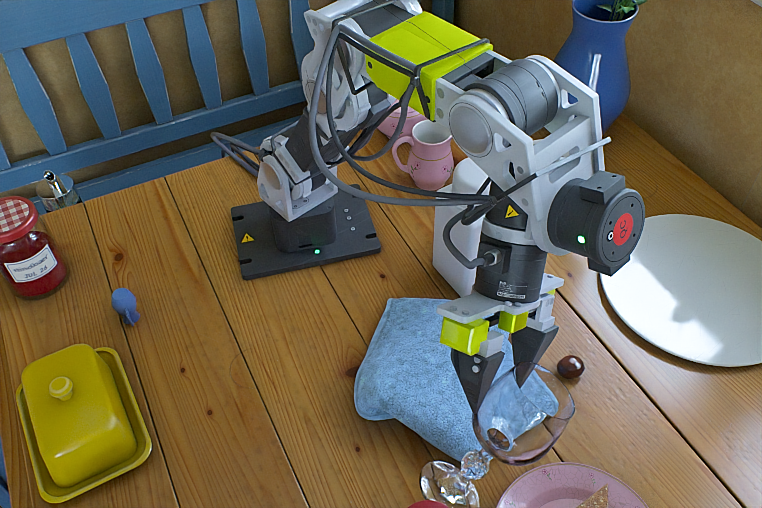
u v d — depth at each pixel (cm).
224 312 86.7
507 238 55.5
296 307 86.9
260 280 89.9
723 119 100.3
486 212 53.1
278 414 77.2
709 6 95.8
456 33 56.6
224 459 73.9
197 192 100.9
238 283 89.6
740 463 72.7
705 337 81.7
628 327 84.1
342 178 102.3
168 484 72.2
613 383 79.1
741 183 101.3
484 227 57.2
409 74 53.0
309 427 76.1
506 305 56.2
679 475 71.9
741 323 82.9
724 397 77.7
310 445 74.7
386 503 70.5
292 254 91.4
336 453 74.1
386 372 75.0
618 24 91.8
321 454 74.0
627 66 99.0
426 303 83.6
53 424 70.1
